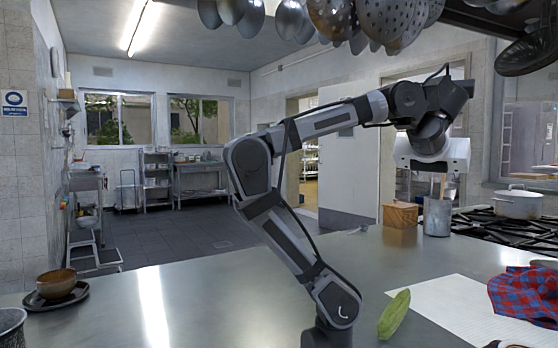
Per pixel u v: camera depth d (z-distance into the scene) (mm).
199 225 4903
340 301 498
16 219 2291
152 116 6299
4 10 2188
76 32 4451
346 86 4252
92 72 5636
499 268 965
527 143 6242
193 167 6032
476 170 3005
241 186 451
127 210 6006
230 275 929
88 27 4260
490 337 632
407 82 505
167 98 6373
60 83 4131
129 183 6054
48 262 2402
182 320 697
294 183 6058
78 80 5542
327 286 491
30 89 2281
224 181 6995
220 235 4377
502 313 715
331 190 4557
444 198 1340
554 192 2498
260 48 5318
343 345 517
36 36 2417
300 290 833
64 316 718
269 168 456
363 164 4117
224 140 8684
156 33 4518
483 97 2923
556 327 665
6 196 2256
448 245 1175
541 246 1125
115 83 5825
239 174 445
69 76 4859
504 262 1011
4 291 2288
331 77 4740
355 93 4148
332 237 1285
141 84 6042
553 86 6619
